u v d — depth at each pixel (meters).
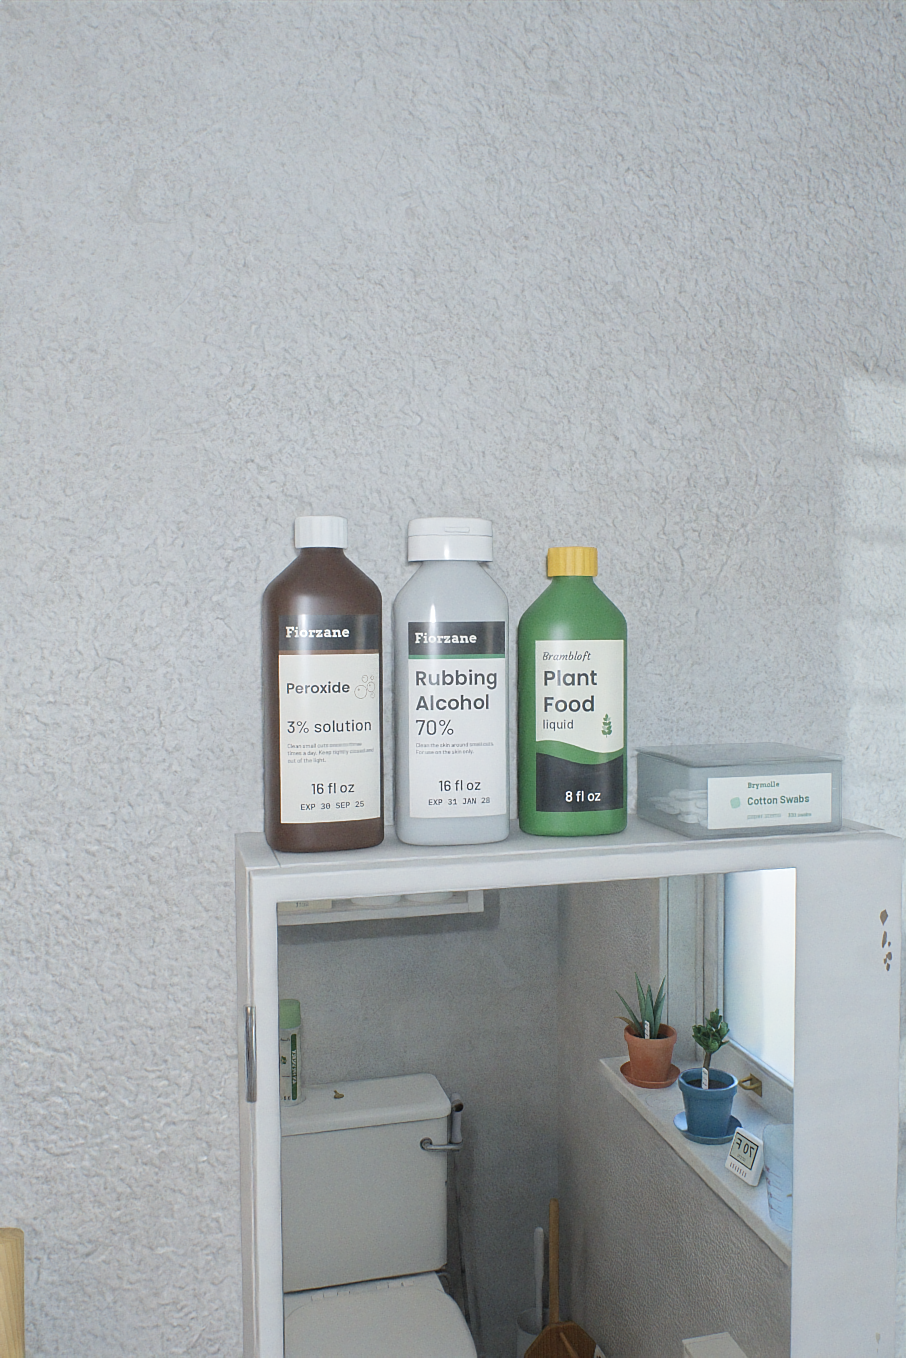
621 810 0.667
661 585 0.743
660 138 0.730
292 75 0.671
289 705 0.609
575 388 0.723
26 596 0.646
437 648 0.626
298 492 0.682
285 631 0.608
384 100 0.685
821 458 0.769
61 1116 0.662
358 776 0.621
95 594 0.655
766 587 0.762
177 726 0.670
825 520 0.772
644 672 0.743
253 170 0.667
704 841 0.646
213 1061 0.683
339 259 0.682
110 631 0.658
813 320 0.763
